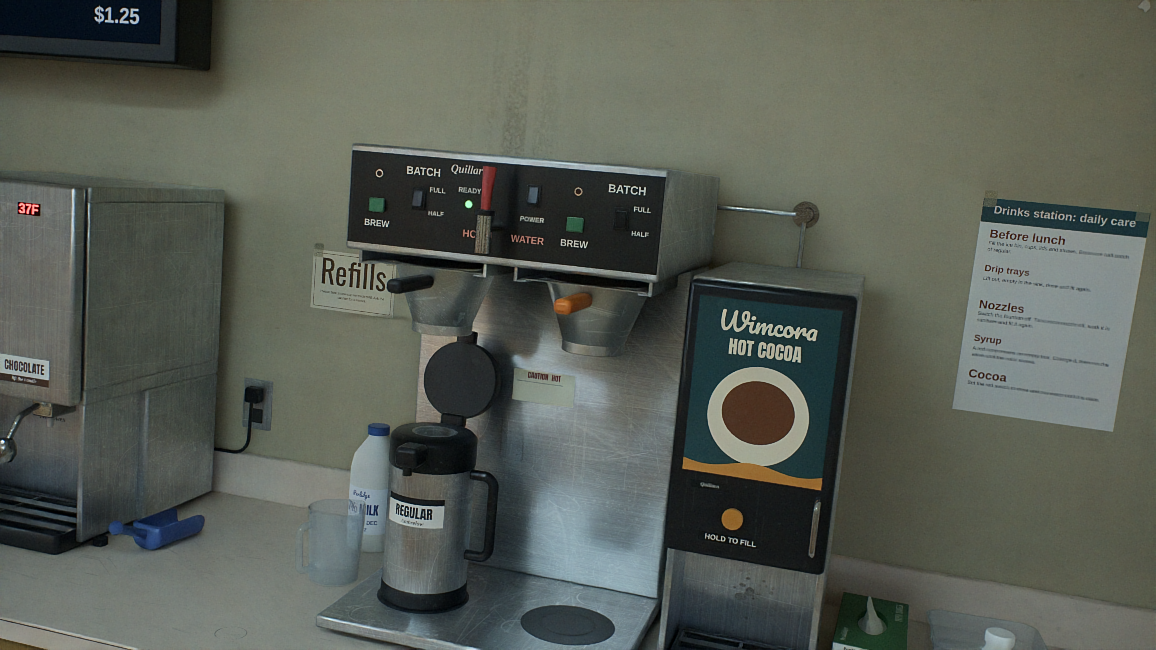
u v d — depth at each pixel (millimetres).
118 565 2028
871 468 2107
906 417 2078
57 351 1983
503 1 2208
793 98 2071
